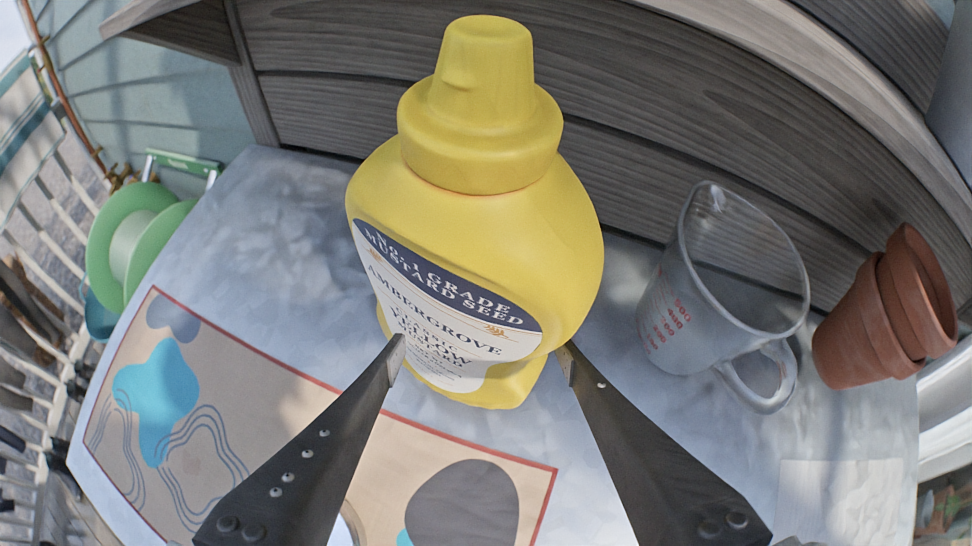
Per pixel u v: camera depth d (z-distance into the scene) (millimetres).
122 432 207
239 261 312
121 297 599
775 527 202
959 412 200
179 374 247
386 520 212
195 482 203
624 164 287
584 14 196
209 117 464
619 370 279
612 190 315
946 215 136
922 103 106
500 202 86
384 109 318
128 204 566
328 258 319
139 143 607
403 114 79
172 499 190
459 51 65
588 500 227
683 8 83
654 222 326
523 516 220
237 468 217
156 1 110
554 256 95
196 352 260
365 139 358
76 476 165
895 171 157
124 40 333
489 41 62
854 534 176
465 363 156
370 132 347
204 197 355
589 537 213
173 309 278
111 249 531
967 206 53
